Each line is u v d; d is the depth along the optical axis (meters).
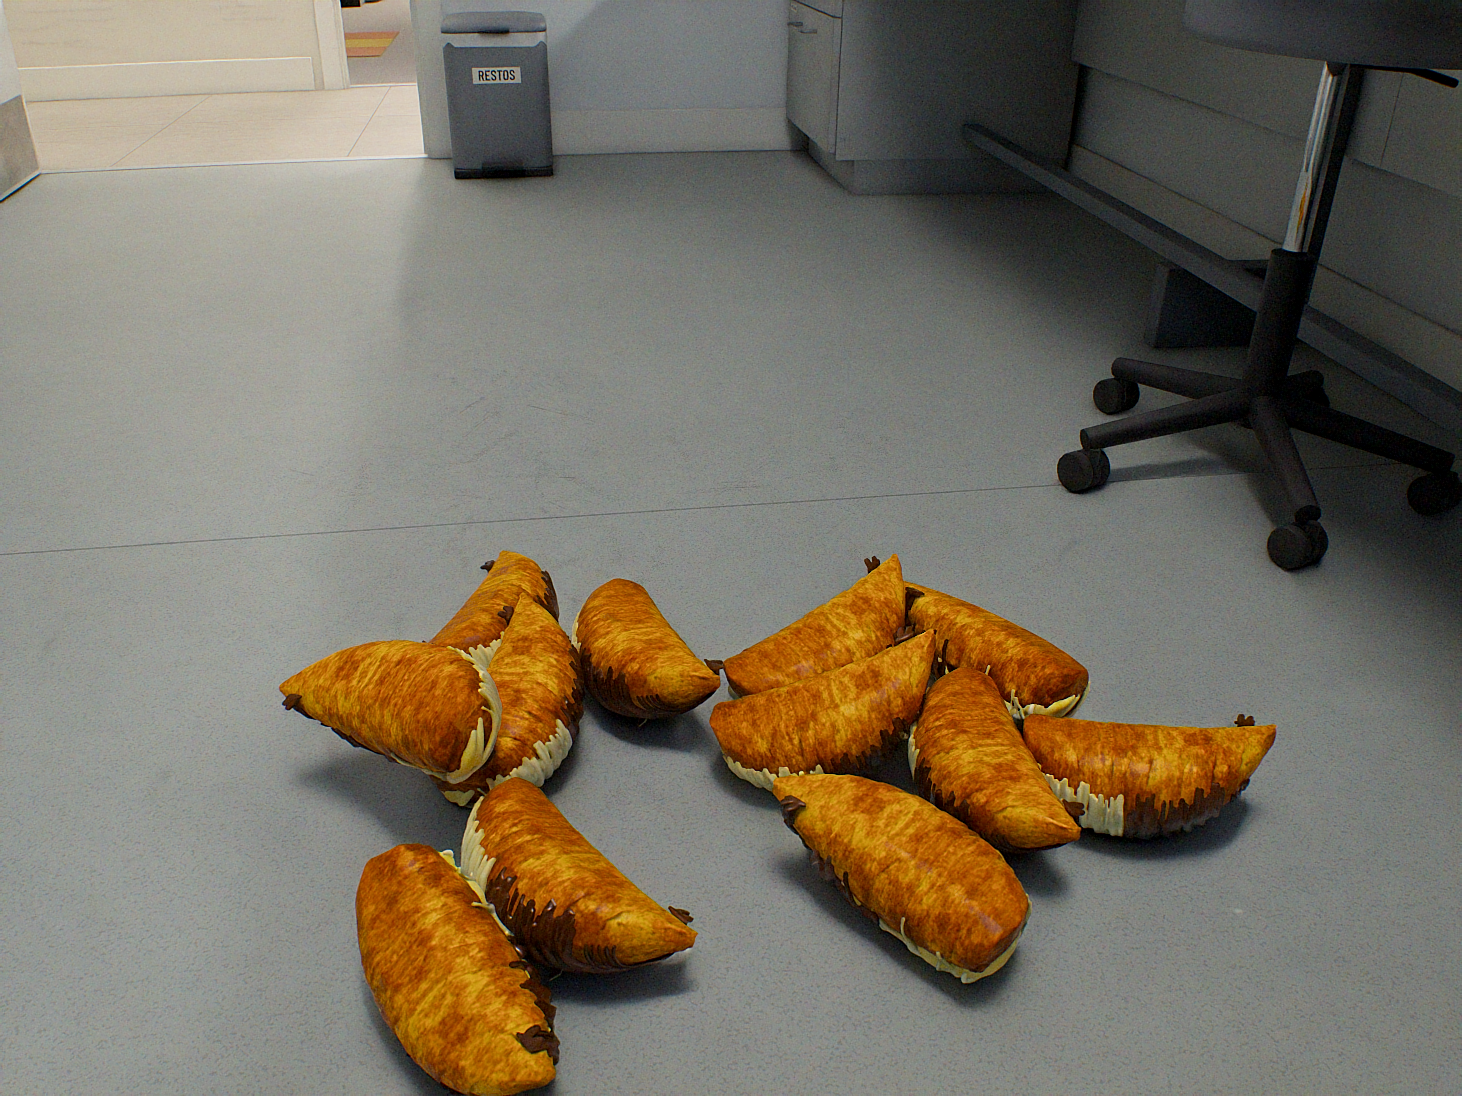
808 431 1.530
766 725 0.891
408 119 3.465
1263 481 1.423
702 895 0.833
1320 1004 0.751
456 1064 0.645
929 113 2.606
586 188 2.698
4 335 1.824
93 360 1.729
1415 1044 0.722
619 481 1.398
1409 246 1.675
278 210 2.511
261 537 1.270
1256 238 2.031
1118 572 1.230
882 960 0.784
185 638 1.100
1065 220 2.512
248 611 1.142
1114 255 2.281
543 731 0.884
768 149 3.100
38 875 0.833
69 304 1.957
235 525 1.292
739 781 0.939
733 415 1.571
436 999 0.667
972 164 2.682
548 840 0.761
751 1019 0.741
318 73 3.941
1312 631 1.136
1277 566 1.245
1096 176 2.608
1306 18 1.061
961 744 0.855
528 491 1.372
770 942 0.796
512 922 0.733
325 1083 0.694
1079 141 2.701
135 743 0.965
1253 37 1.103
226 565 1.218
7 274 2.109
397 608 1.151
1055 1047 0.724
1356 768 0.957
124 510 1.320
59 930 0.789
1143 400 1.640
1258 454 1.491
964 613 1.001
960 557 1.253
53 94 3.817
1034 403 1.623
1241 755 0.842
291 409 1.573
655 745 0.977
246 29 3.835
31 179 2.793
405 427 1.526
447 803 0.911
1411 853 0.871
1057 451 1.488
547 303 1.970
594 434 1.513
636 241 2.309
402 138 3.209
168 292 2.013
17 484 1.373
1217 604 1.177
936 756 0.861
